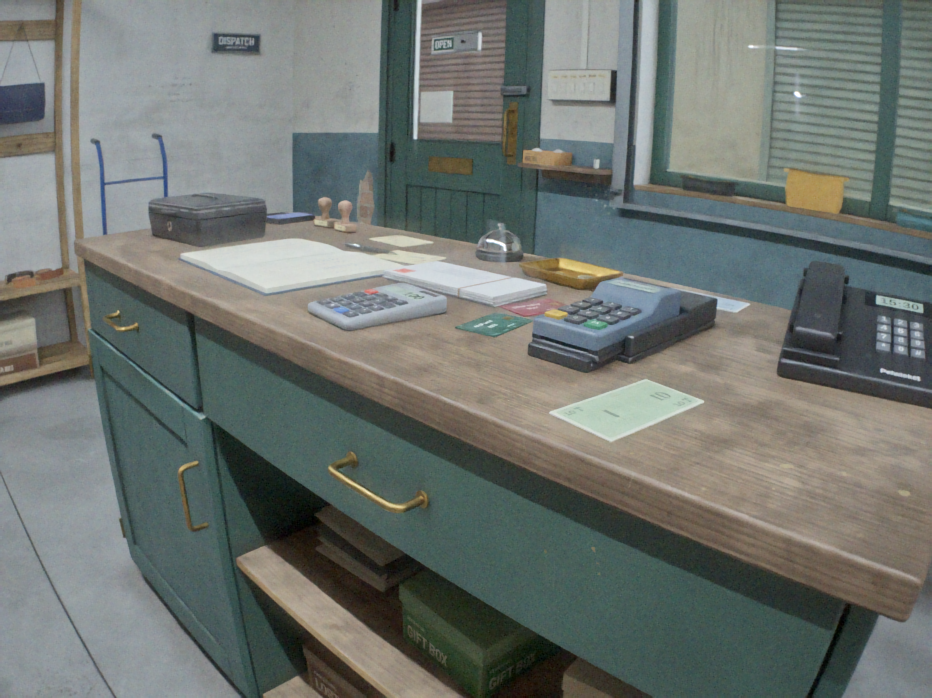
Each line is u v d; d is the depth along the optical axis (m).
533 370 0.644
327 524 1.122
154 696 1.244
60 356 2.969
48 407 2.629
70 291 3.119
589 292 0.959
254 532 1.111
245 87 3.621
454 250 1.242
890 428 0.524
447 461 0.605
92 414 2.599
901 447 0.487
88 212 3.133
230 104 3.583
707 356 0.701
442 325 0.777
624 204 2.448
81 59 2.864
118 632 1.419
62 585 1.548
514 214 2.899
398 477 0.662
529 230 2.841
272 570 1.067
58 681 1.224
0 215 2.771
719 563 0.430
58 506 1.912
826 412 0.559
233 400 0.896
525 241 2.869
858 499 0.412
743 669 0.429
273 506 1.130
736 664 0.432
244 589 1.119
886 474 0.445
